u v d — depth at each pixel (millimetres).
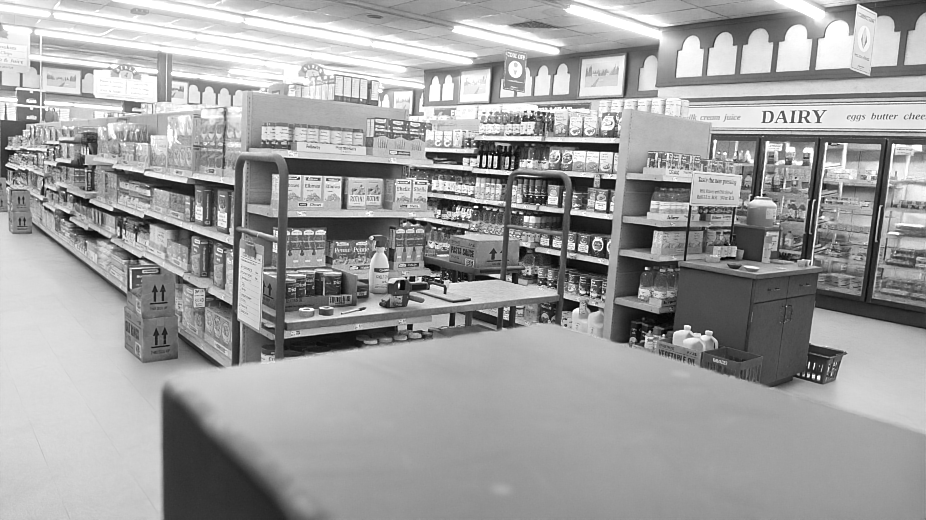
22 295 6394
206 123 4938
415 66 15986
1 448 3199
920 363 5978
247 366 301
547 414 266
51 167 10658
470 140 6793
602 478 212
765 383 4758
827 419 278
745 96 9117
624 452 233
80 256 8055
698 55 9645
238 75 20005
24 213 10571
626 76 11927
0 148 15271
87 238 8183
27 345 4849
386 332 4492
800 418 278
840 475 224
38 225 10778
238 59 15893
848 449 247
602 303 5459
